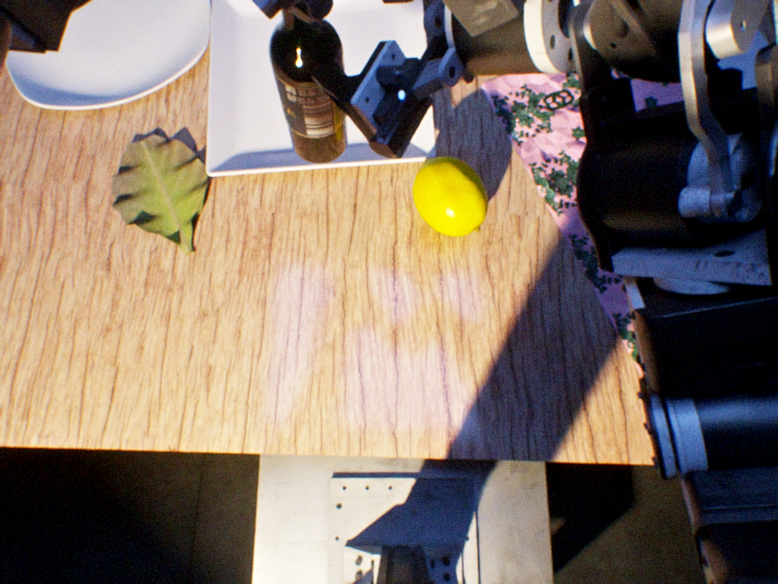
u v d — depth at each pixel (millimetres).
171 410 587
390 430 578
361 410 584
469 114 677
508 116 673
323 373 595
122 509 1293
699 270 252
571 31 262
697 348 257
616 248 288
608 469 1301
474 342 602
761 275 231
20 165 667
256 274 626
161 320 613
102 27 707
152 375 597
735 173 233
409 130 311
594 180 272
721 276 245
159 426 583
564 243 630
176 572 1256
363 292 619
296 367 597
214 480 1307
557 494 1288
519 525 832
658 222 255
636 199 256
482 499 843
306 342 604
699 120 203
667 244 278
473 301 614
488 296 615
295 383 593
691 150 243
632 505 1279
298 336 606
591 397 584
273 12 278
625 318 604
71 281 627
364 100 281
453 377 592
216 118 656
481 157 661
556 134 666
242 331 609
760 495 270
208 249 635
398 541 820
